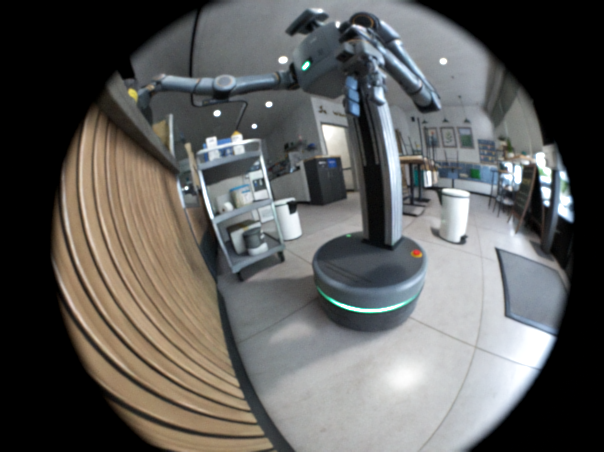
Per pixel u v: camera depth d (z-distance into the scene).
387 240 0.594
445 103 1.878
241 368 0.397
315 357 0.459
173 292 0.255
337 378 0.363
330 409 0.257
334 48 0.177
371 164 0.509
